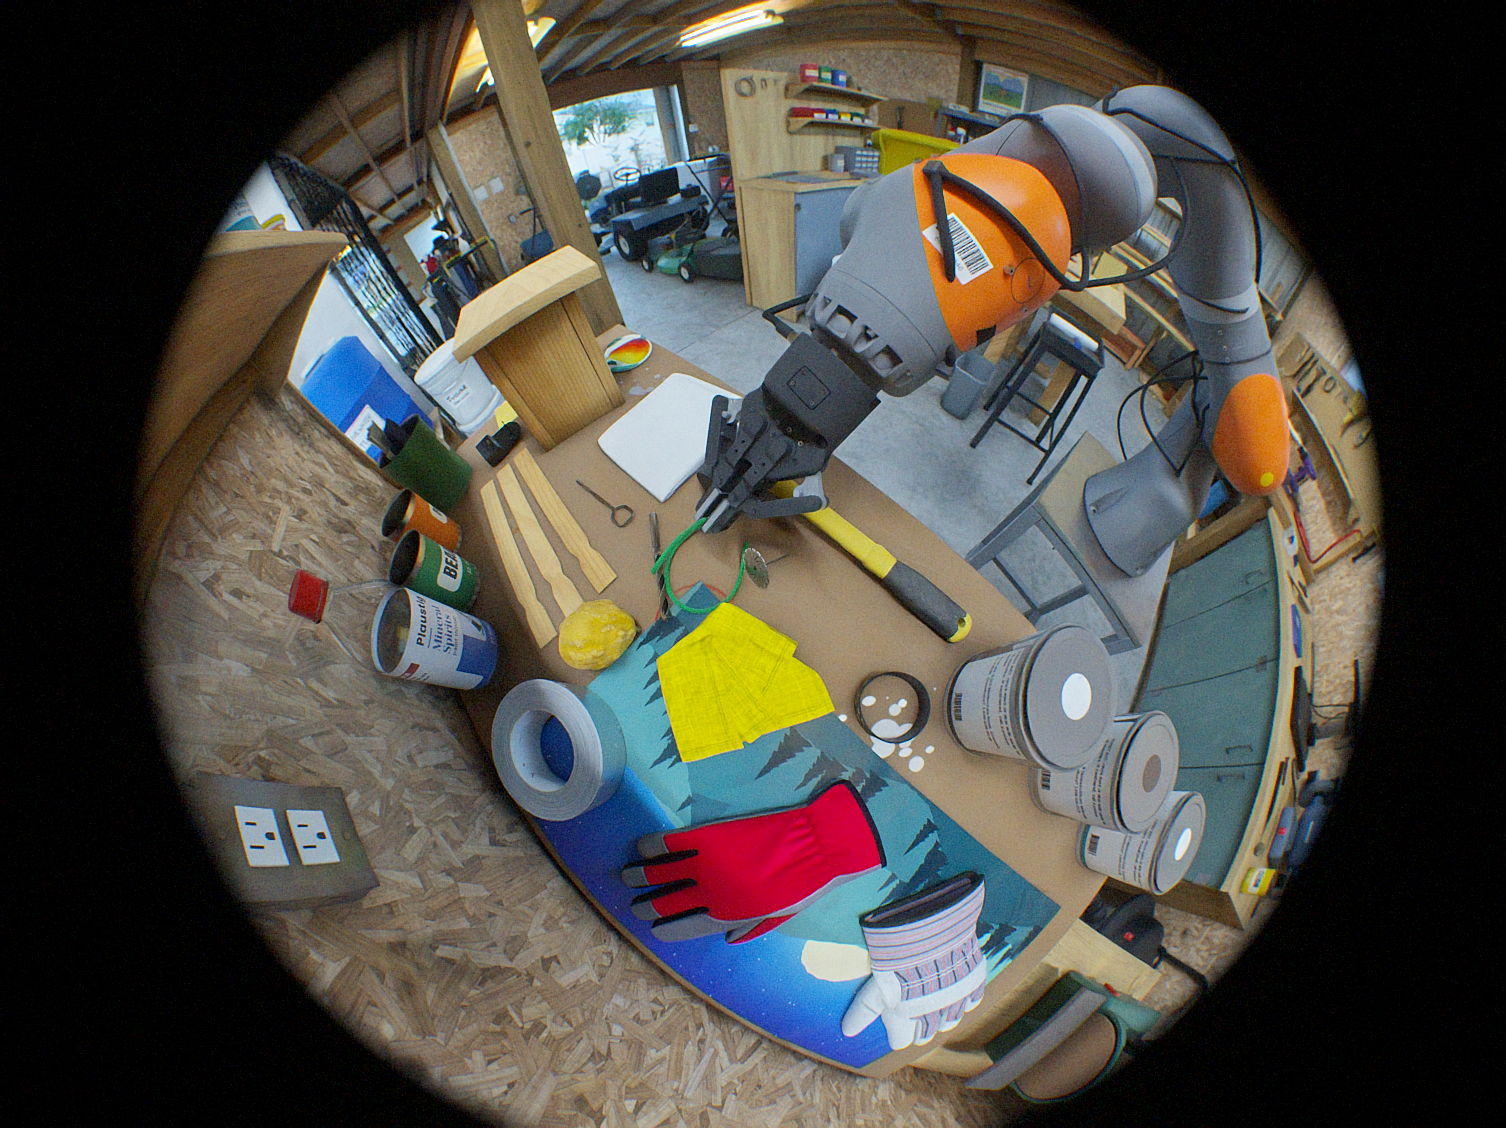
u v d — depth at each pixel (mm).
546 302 269
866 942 186
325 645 156
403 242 3392
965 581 328
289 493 157
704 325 1992
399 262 3705
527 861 218
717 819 255
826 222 1396
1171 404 1461
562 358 354
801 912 210
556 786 248
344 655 177
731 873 211
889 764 266
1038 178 76
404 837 120
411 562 303
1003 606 313
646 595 349
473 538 399
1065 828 202
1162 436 304
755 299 1993
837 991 158
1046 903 163
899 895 207
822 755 274
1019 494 1341
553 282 261
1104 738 143
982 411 1555
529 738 272
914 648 307
